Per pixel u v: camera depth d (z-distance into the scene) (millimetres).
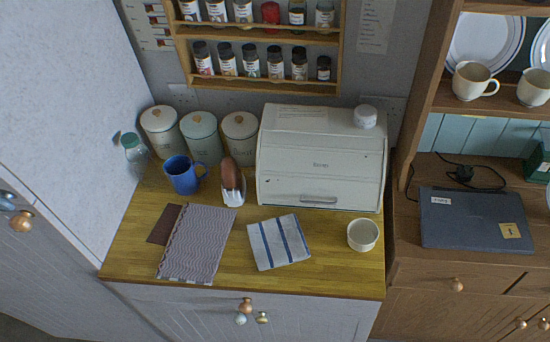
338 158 999
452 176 1234
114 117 983
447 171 1246
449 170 1249
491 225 1100
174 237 1013
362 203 1041
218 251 991
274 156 1003
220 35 939
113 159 994
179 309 1151
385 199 1446
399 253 1069
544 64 946
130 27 1009
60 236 830
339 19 956
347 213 1082
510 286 1217
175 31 941
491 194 1165
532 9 711
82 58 838
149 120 1079
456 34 918
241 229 1043
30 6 712
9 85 668
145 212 1068
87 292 1116
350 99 1158
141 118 1088
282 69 1042
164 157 1167
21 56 690
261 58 1065
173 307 1138
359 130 1025
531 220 1143
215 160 1157
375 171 998
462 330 1578
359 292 946
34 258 941
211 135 1077
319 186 1017
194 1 898
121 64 992
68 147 817
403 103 1147
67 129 809
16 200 719
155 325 1341
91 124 890
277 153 1002
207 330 1316
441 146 1266
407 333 1666
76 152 844
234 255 997
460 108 919
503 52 934
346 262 993
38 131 729
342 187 1015
